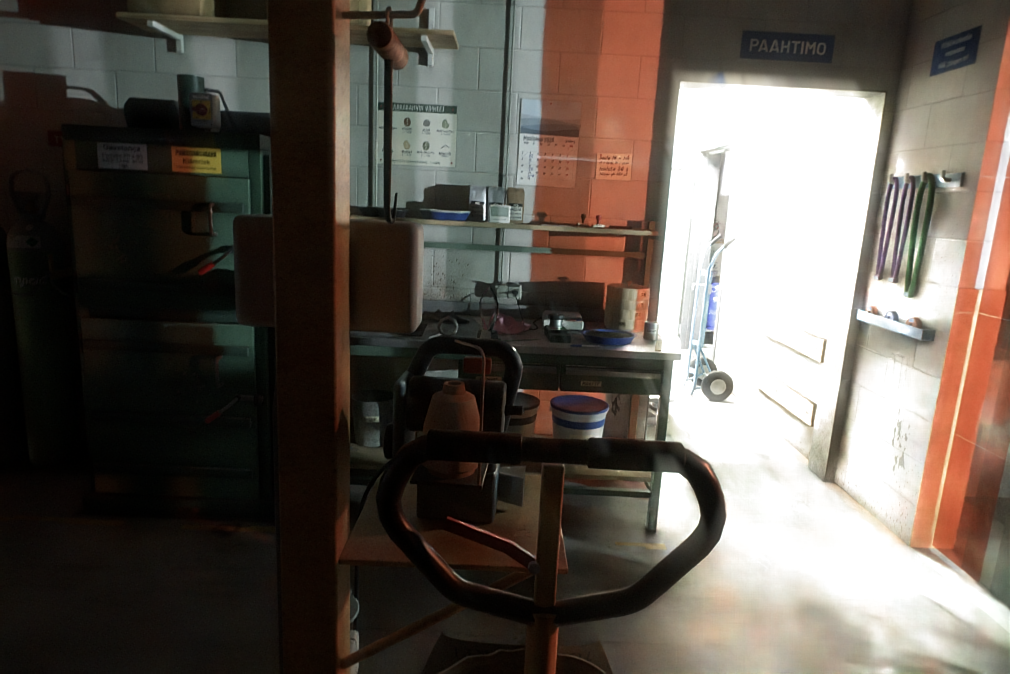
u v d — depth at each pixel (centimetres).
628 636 225.6
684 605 245.0
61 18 315.8
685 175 665.2
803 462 393.8
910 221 308.6
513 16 314.8
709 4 315.8
